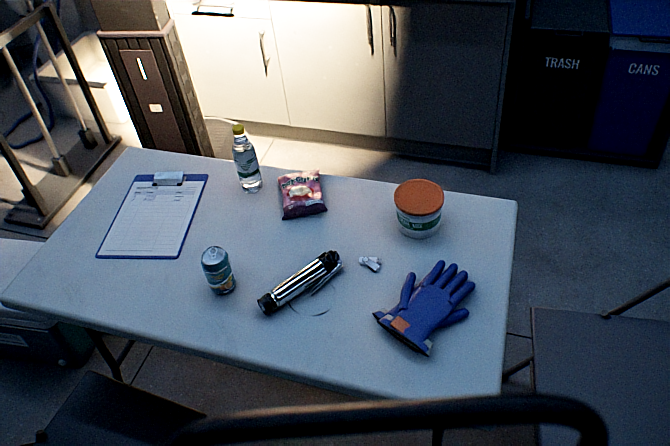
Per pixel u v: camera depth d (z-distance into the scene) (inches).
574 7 94.25
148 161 70.04
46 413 77.95
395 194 55.95
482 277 52.36
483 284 51.78
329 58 98.09
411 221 54.92
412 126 102.24
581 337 59.50
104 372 81.74
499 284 51.61
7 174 118.41
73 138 125.68
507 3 82.31
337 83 101.07
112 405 59.08
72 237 61.53
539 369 57.36
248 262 56.47
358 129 106.58
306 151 114.31
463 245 55.37
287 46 99.14
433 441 54.84
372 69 96.88
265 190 64.04
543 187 100.37
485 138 99.07
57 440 56.90
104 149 119.55
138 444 55.78
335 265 53.76
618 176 100.56
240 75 106.74
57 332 76.63
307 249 56.96
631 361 57.04
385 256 55.31
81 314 53.77
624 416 53.15
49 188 111.82
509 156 107.25
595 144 102.54
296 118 109.53
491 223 57.10
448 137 101.38
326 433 22.88
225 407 76.02
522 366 71.71
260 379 78.52
